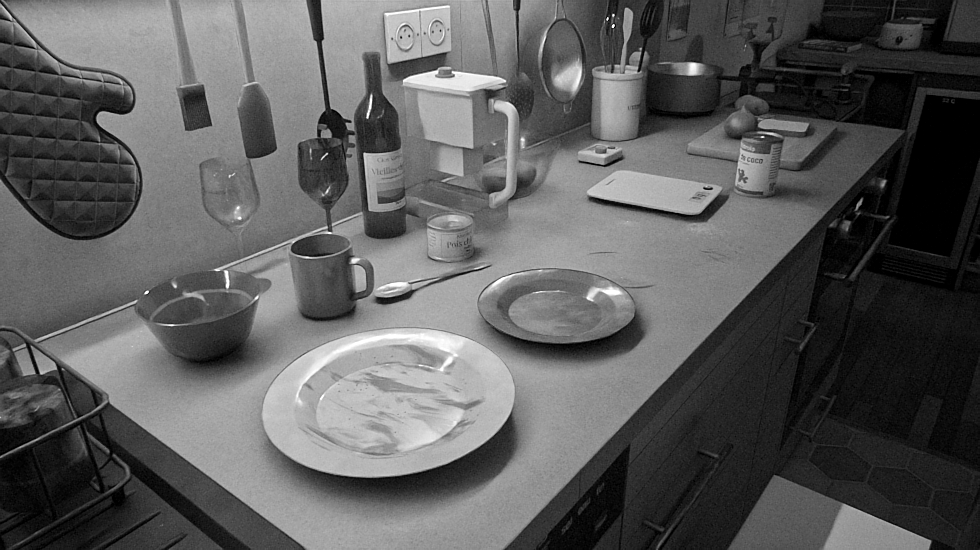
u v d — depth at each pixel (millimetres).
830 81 3409
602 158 1539
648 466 911
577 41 1733
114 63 898
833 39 3147
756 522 858
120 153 861
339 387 802
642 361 851
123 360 870
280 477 679
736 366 1136
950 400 2256
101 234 875
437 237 1103
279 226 1167
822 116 2366
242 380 827
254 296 893
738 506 1449
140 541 617
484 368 808
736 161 1564
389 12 1234
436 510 637
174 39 889
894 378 2368
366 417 752
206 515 629
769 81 2439
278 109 1107
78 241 920
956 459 2006
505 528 617
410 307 982
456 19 1373
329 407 769
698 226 1232
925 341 2574
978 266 2850
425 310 973
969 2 2670
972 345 2546
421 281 1054
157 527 631
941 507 1845
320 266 911
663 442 935
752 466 1456
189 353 830
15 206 852
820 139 1637
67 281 922
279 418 729
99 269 951
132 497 665
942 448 2051
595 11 1762
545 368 841
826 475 1956
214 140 1035
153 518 641
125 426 744
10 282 869
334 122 1129
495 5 1454
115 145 856
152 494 668
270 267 1106
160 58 942
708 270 1074
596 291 988
